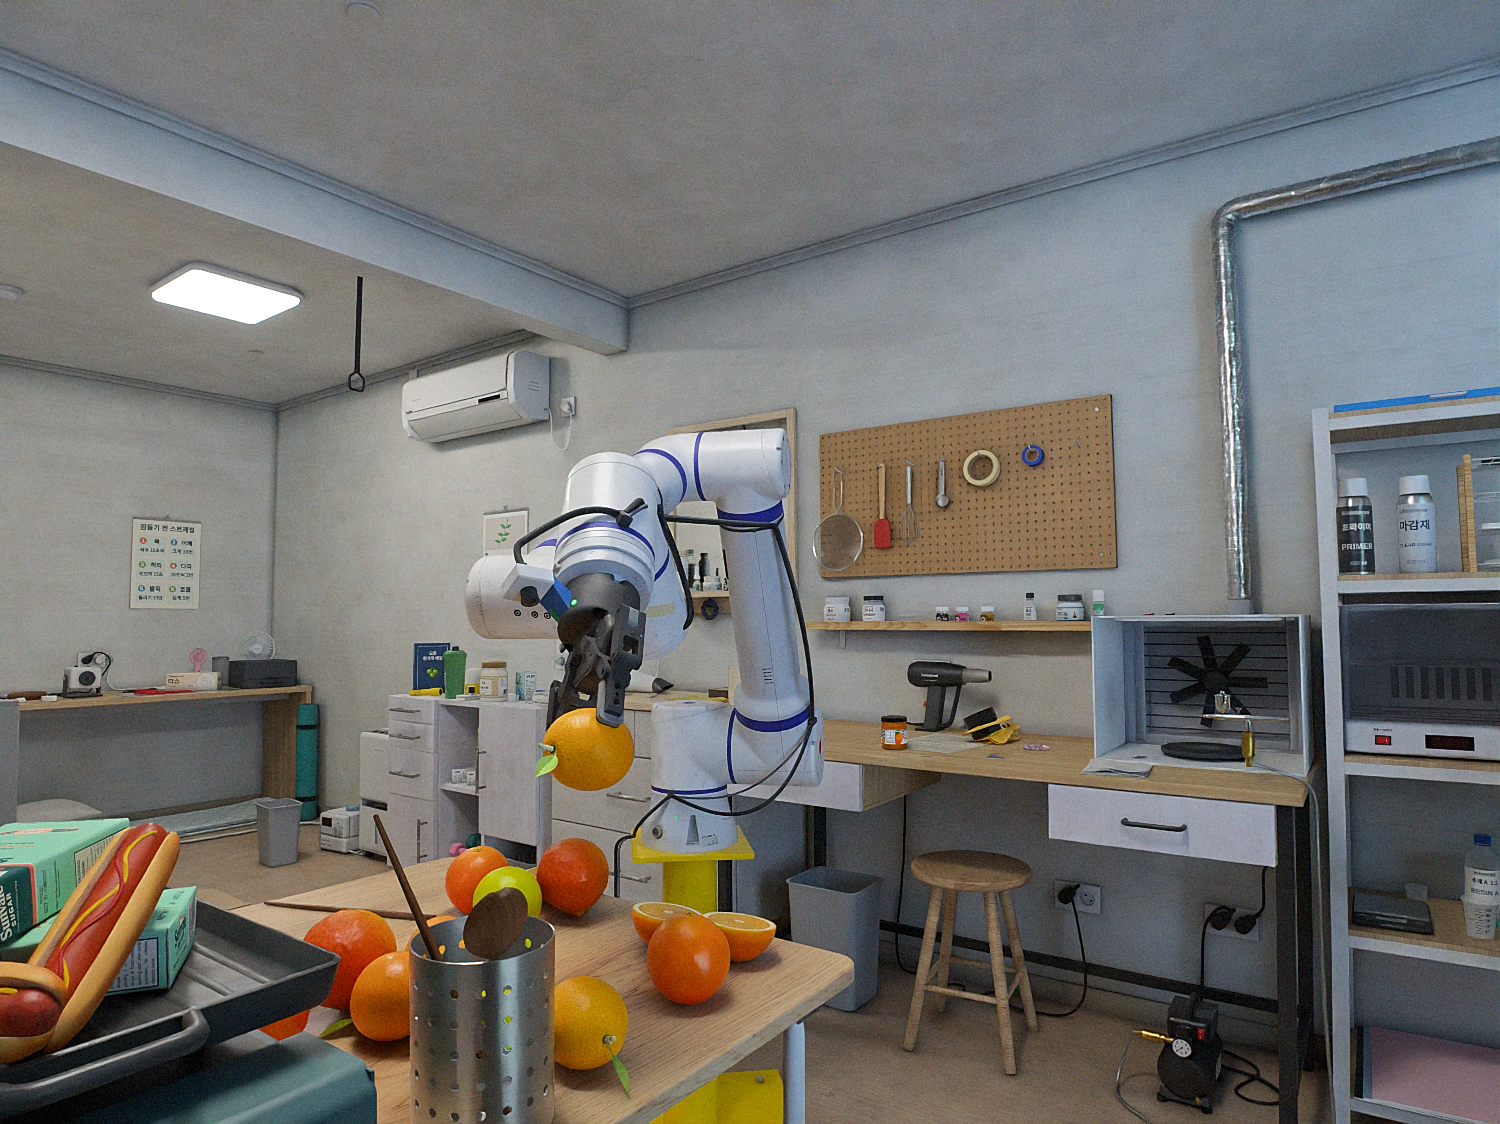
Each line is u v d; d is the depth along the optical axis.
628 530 0.857
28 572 4.167
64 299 3.389
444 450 4.194
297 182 2.433
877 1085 1.989
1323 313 2.122
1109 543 2.382
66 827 0.603
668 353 3.381
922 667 2.556
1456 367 1.960
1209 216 2.283
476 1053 0.600
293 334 3.878
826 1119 1.853
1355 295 2.083
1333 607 1.787
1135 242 2.392
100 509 4.429
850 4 1.789
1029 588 2.523
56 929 0.491
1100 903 2.363
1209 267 2.279
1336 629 1.782
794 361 3.037
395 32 1.860
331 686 4.695
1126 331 2.397
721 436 1.504
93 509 4.404
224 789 4.863
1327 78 2.016
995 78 2.042
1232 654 2.141
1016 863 2.236
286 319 3.680
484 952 0.559
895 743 2.184
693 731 1.772
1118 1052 2.119
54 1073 0.417
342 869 3.721
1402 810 1.982
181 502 4.747
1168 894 2.266
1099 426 2.411
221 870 3.684
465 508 4.076
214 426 4.902
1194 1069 1.851
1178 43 1.902
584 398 3.642
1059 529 2.463
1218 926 2.162
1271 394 2.182
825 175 2.509
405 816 3.550
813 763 1.713
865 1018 2.330
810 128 2.262
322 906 1.055
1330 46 1.898
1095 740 2.007
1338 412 1.801
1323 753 2.081
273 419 5.176
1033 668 2.505
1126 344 2.395
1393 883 1.984
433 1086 0.571
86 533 4.374
